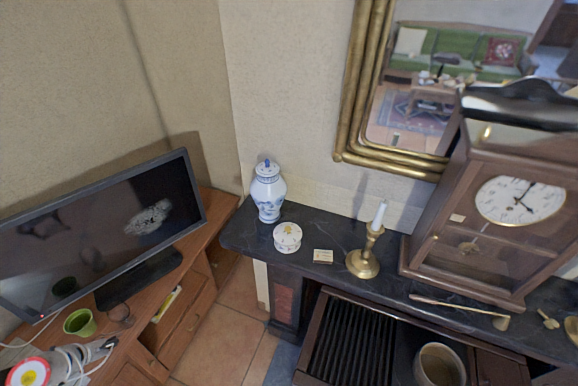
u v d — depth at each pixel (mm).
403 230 903
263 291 1598
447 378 886
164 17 1141
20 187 994
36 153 1013
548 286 768
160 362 1398
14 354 1015
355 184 852
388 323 1116
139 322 1111
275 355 1575
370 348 955
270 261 827
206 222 1399
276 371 1517
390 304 740
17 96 919
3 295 892
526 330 678
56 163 1086
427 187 767
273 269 1182
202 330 1673
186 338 1510
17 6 861
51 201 863
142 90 1374
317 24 607
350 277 776
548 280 782
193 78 1284
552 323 687
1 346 1036
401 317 1035
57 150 1078
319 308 1054
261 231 892
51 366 592
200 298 1544
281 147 865
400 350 951
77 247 986
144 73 1360
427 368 906
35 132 993
